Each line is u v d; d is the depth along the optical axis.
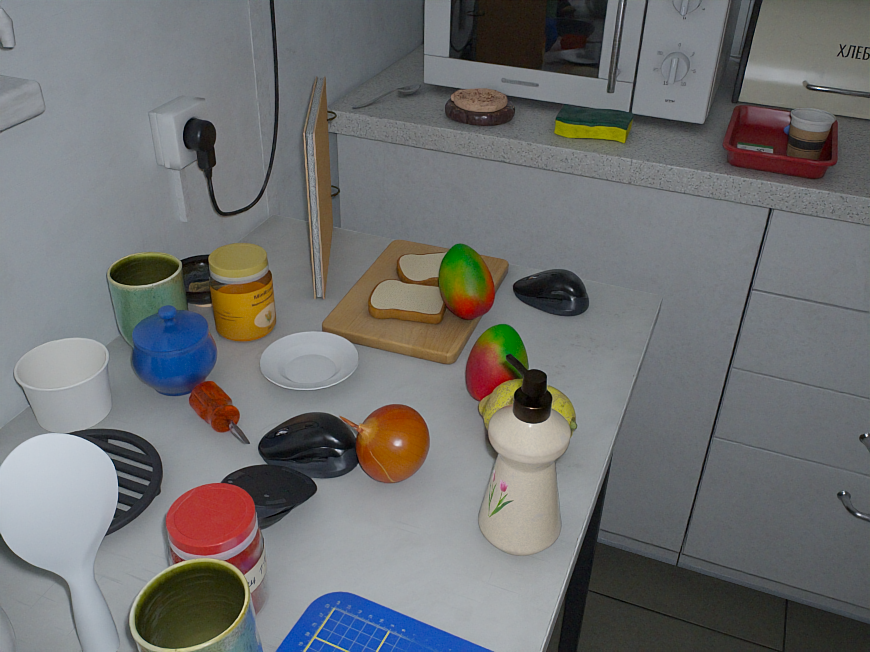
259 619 0.687
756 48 1.389
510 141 1.269
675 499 1.537
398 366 0.975
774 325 1.294
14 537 0.558
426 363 0.981
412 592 0.712
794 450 1.393
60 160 0.877
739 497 1.482
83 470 0.572
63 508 0.570
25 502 0.551
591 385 0.953
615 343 1.023
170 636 0.627
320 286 1.083
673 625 1.585
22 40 0.800
